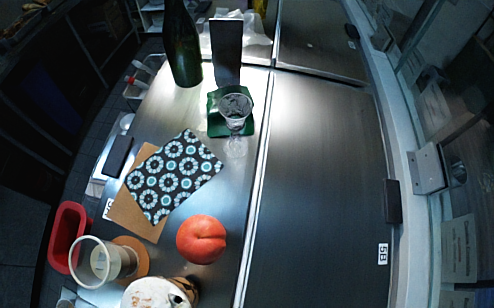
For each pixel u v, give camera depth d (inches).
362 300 11.56
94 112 61.69
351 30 26.79
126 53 76.52
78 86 54.80
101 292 11.16
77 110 60.29
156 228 13.79
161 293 7.13
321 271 12.79
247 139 17.49
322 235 14.02
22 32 28.05
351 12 30.47
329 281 12.42
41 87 37.77
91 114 61.29
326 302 11.69
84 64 58.13
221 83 20.37
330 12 30.11
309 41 24.76
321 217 14.64
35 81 35.19
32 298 31.63
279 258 13.26
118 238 13.10
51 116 44.47
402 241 13.82
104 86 67.39
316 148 17.32
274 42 23.87
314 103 19.63
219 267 12.88
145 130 17.62
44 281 35.20
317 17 28.55
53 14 32.92
